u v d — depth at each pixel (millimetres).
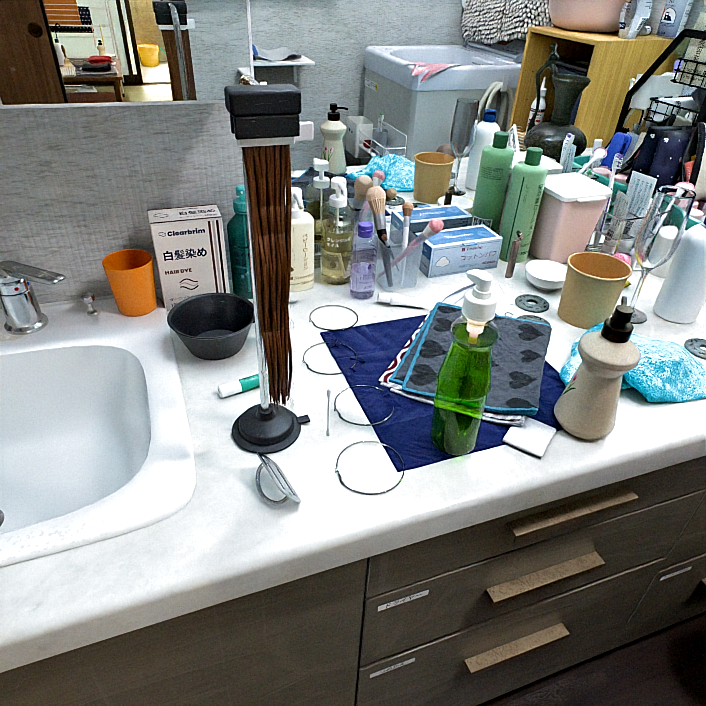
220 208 927
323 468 647
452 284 1024
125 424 863
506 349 832
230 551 554
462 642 903
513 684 1102
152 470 623
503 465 663
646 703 1184
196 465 643
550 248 1078
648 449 699
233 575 541
